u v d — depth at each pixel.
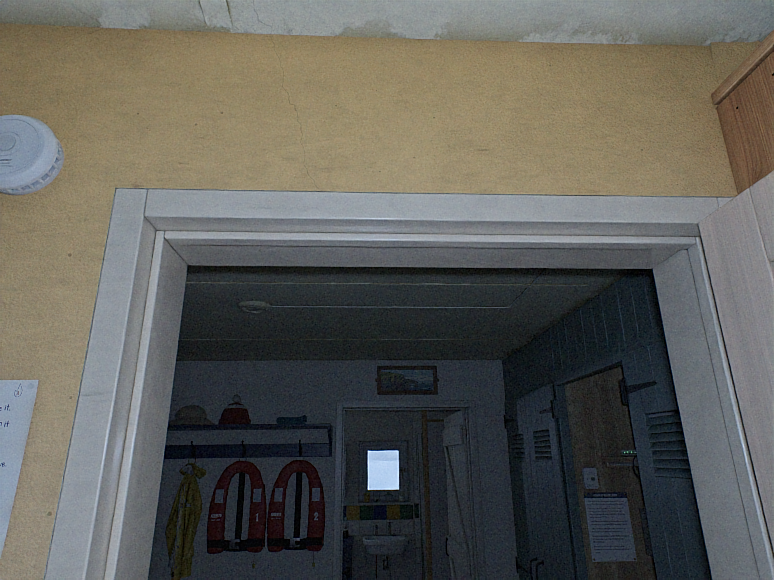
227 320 2.540
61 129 0.775
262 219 0.751
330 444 3.374
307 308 2.354
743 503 0.722
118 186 0.750
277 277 1.950
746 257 0.670
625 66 0.866
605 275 1.967
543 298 2.243
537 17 0.834
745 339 0.671
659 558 1.694
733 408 0.741
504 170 0.791
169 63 0.822
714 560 0.800
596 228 0.793
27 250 0.712
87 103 0.791
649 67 0.868
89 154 0.764
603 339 2.129
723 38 0.877
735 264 0.689
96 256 0.714
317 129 0.798
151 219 0.748
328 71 0.833
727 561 0.772
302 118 0.803
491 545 3.270
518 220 0.766
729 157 0.812
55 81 0.801
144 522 0.751
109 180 0.752
